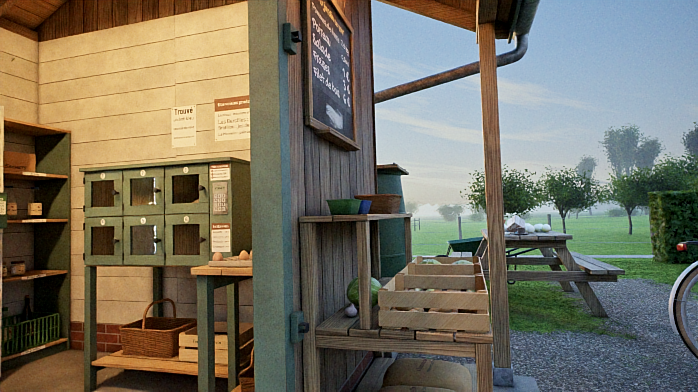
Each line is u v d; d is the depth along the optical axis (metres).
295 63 1.468
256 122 1.336
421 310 1.430
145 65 3.085
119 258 2.324
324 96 1.727
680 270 6.087
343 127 1.979
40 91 3.380
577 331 3.263
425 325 1.314
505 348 2.288
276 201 1.304
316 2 1.680
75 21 3.300
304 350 1.406
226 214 2.139
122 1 3.171
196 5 2.975
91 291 2.396
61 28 3.340
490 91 2.364
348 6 2.208
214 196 2.155
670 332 3.164
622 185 19.082
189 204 2.206
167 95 3.017
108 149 3.154
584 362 2.601
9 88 3.173
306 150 1.534
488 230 2.339
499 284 2.310
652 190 18.591
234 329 2.111
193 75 2.959
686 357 2.633
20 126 2.987
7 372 2.722
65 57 3.316
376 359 2.374
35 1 3.214
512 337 3.159
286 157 1.344
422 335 1.296
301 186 1.473
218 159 2.142
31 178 3.161
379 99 2.881
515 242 3.856
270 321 1.294
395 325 1.341
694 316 3.599
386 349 1.332
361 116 2.379
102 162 3.166
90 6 3.261
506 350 2.286
